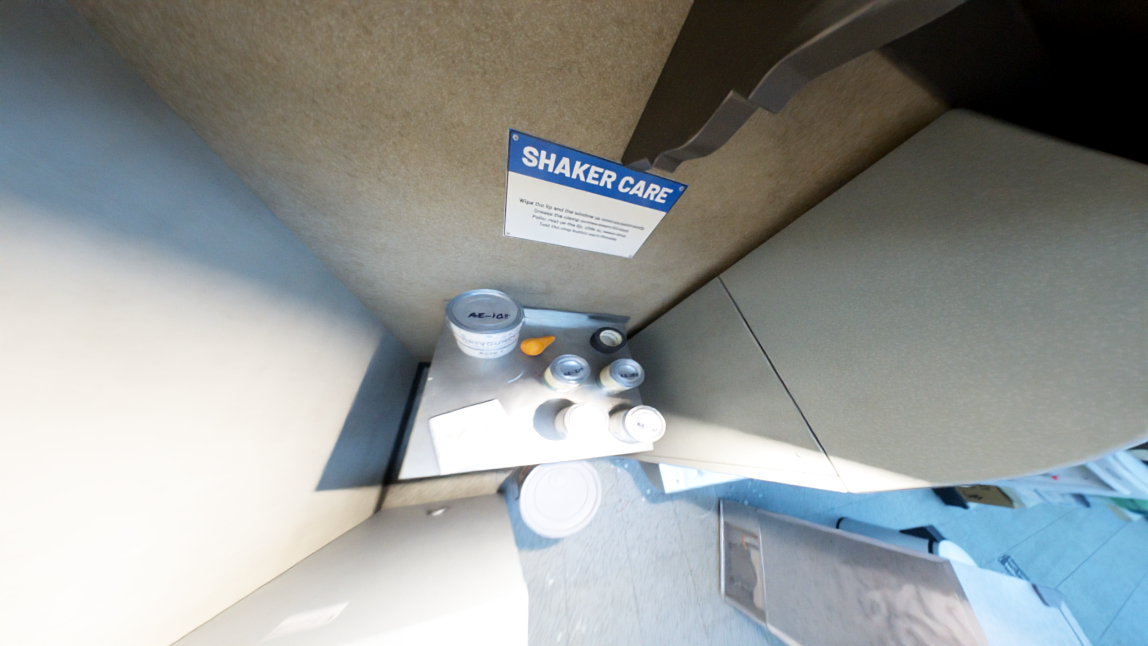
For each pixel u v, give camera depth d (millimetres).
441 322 843
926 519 1773
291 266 460
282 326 454
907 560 748
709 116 203
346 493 714
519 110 309
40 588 230
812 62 148
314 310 526
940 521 1802
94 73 231
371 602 386
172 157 289
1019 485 1481
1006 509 2102
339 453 663
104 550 266
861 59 287
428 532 668
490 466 546
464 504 928
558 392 692
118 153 249
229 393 375
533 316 809
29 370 214
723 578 1153
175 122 288
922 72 291
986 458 256
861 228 365
